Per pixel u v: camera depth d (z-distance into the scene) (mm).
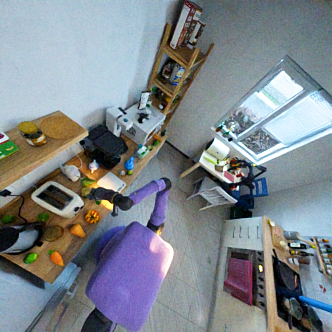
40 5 407
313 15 1116
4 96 470
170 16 1021
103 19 598
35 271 744
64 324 1226
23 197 846
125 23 711
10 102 496
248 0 1207
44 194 813
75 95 727
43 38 462
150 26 897
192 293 1797
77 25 525
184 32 1118
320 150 1774
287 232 1821
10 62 429
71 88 679
